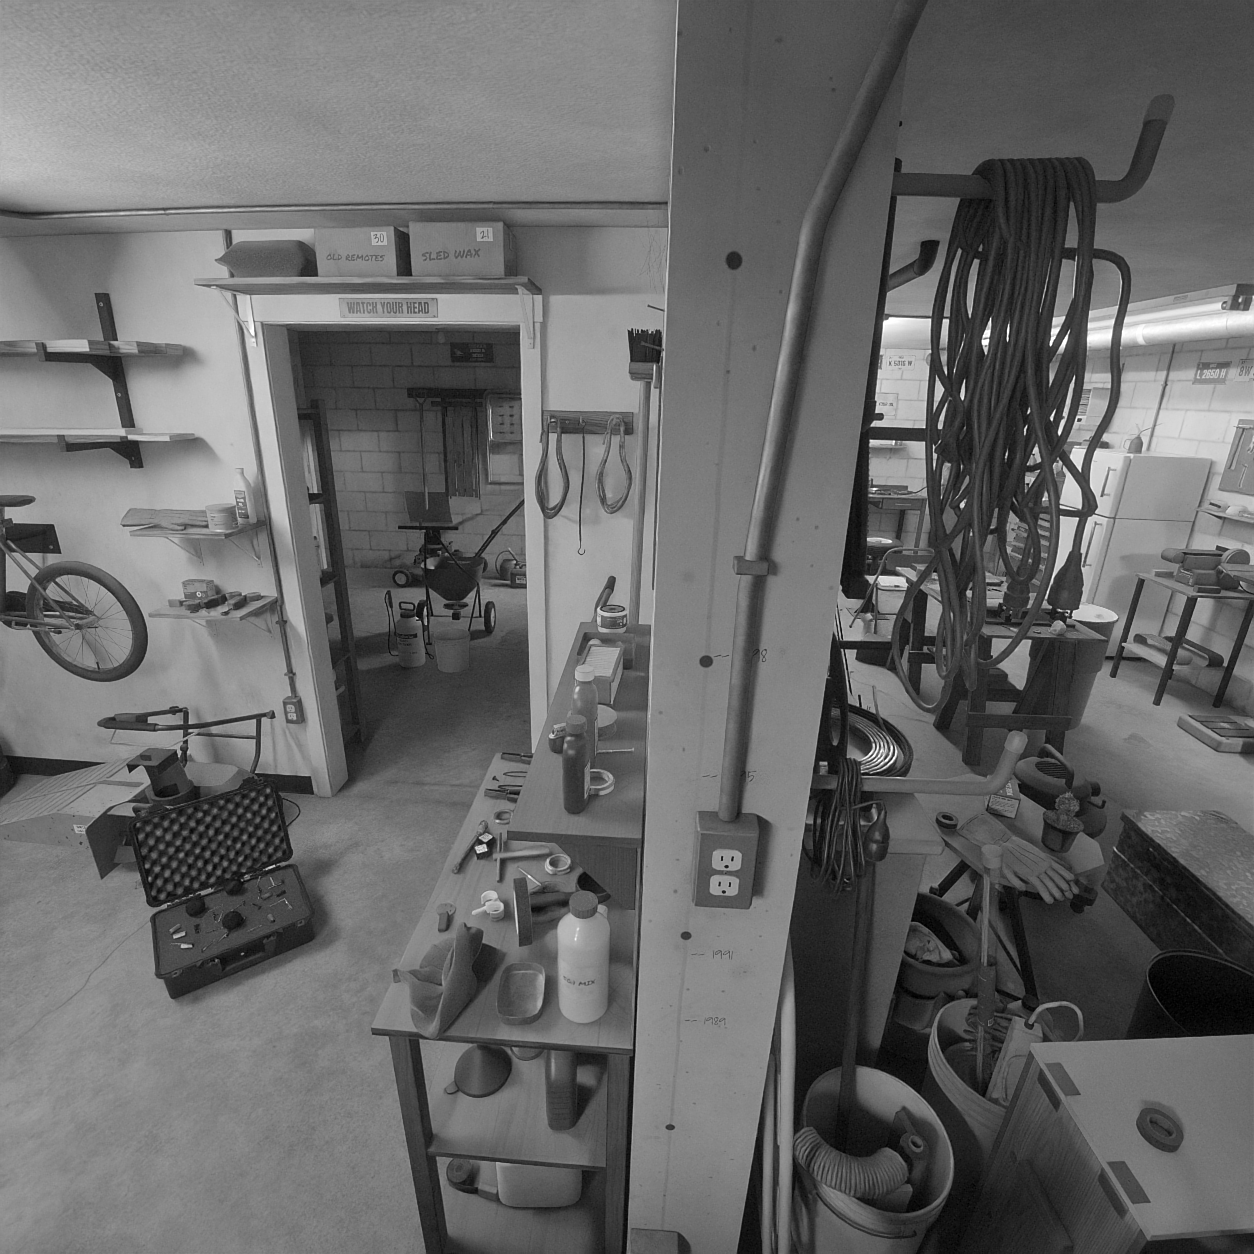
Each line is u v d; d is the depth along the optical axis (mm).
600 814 930
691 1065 958
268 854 2337
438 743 3453
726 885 782
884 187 567
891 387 6734
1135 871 2318
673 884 843
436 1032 1019
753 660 729
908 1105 1389
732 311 610
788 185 572
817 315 606
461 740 3488
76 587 2705
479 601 4950
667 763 782
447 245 1974
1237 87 1023
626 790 988
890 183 566
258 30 956
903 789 861
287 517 2524
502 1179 1352
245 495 2438
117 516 2584
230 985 2001
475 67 1076
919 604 4086
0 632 2805
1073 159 607
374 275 2023
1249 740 3462
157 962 1923
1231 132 1194
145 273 2263
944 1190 1193
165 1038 1821
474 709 3833
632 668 1430
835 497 663
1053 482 621
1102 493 4395
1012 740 832
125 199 1822
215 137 1376
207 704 2860
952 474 785
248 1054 1789
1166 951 1554
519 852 1438
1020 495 730
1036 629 3181
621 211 1941
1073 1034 1891
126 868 2479
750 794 789
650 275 2173
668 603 713
